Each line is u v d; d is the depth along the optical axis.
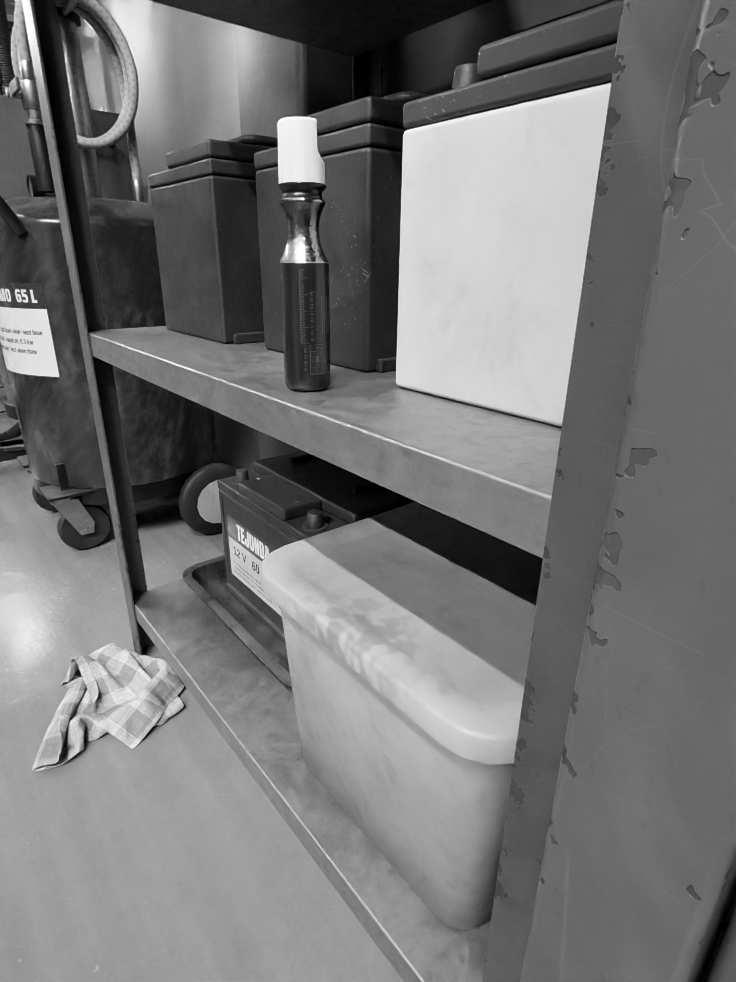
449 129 0.317
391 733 0.400
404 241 0.363
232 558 0.816
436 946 0.413
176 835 0.595
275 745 0.582
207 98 1.248
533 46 0.270
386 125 0.400
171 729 0.729
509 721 0.323
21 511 1.348
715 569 0.092
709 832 0.103
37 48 0.568
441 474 0.262
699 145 0.080
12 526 1.272
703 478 0.090
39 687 0.798
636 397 0.095
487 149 0.302
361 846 0.482
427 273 0.354
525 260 0.299
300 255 0.352
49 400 1.058
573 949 0.138
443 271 0.344
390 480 0.292
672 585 0.098
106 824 0.606
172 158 0.588
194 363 0.486
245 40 0.893
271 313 0.540
